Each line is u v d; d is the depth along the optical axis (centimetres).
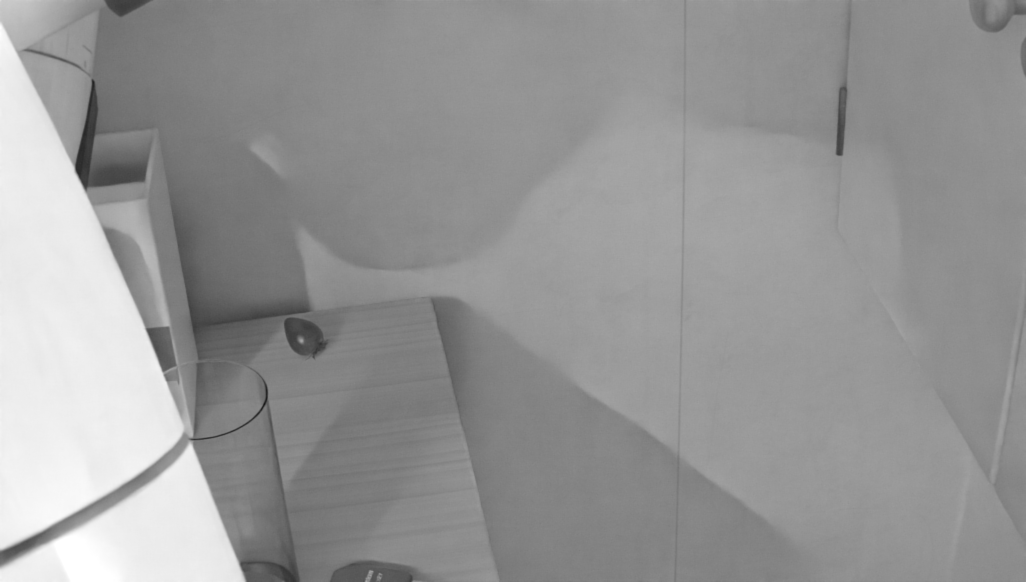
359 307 110.5
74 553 19.8
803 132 112.7
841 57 110.0
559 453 124.4
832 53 109.7
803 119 112.1
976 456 92.7
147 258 92.0
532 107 108.0
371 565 89.9
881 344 124.3
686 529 131.1
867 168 105.5
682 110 110.1
